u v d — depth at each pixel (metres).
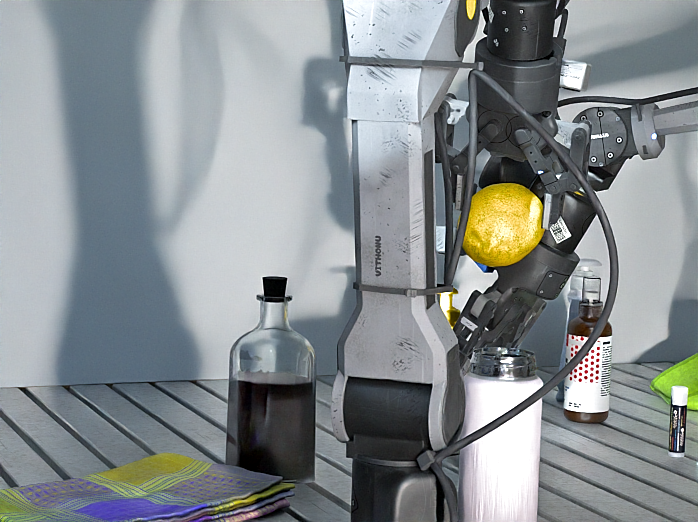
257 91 2.068
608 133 1.615
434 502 1.209
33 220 1.985
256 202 2.083
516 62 1.484
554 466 1.687
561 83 1.574
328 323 2.135
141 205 2.030
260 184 2.082
